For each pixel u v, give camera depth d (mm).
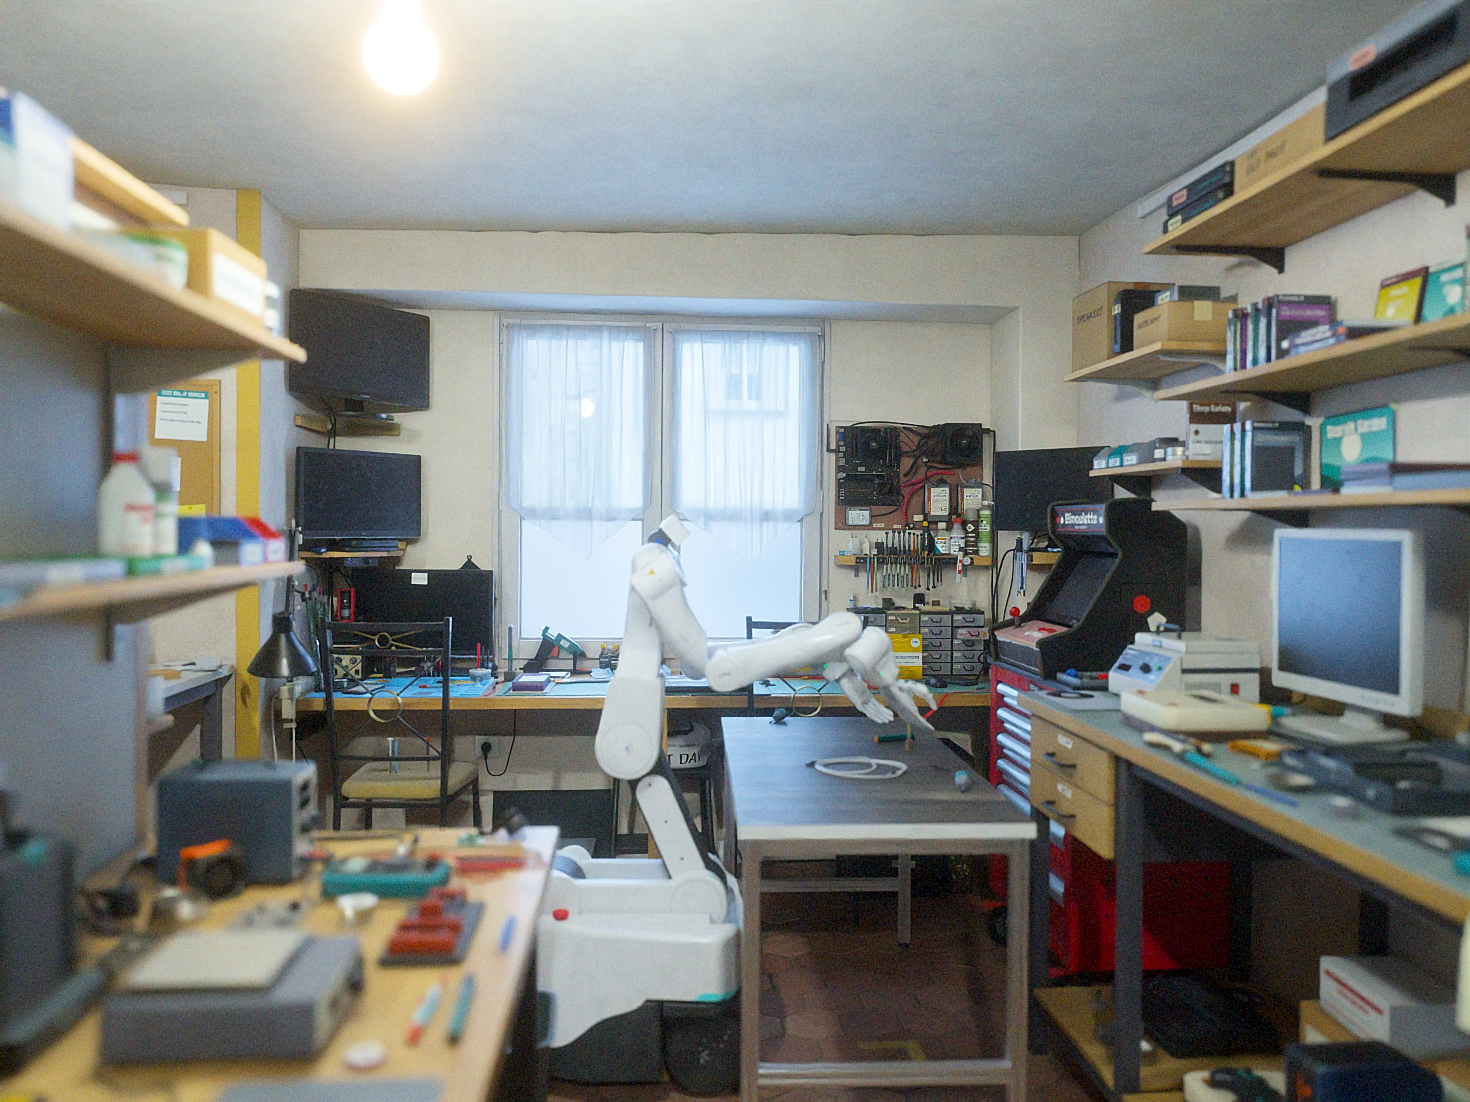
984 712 4332
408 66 1620
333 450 3747
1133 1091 2212
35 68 2516
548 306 4045
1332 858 1492
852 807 2320
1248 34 2293
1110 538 3026
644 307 4045
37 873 1087
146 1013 1024
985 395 4316
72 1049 1063
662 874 2810
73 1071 1021
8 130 1030
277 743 3564
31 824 1454
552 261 3824
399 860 1521
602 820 4177
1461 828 1526
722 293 3879
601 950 2506
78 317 1423
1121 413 3632
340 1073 1021
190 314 1396
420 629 3377
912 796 2419
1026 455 3886
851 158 3088
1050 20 2237
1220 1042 2360
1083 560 3350
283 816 1544
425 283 3787
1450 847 1405
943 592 4310
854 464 4251
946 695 3672
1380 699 2100
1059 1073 2630
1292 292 2671
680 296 3867
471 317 4135
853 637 2521
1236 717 2115
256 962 1094
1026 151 3018
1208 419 2889
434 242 3787
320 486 3709
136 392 1660
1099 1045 2415
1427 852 1413
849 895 3883
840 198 3480
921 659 4054
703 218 3689
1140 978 2210
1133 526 3027
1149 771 2116
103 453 1639
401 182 3281
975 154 3046
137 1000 1033
